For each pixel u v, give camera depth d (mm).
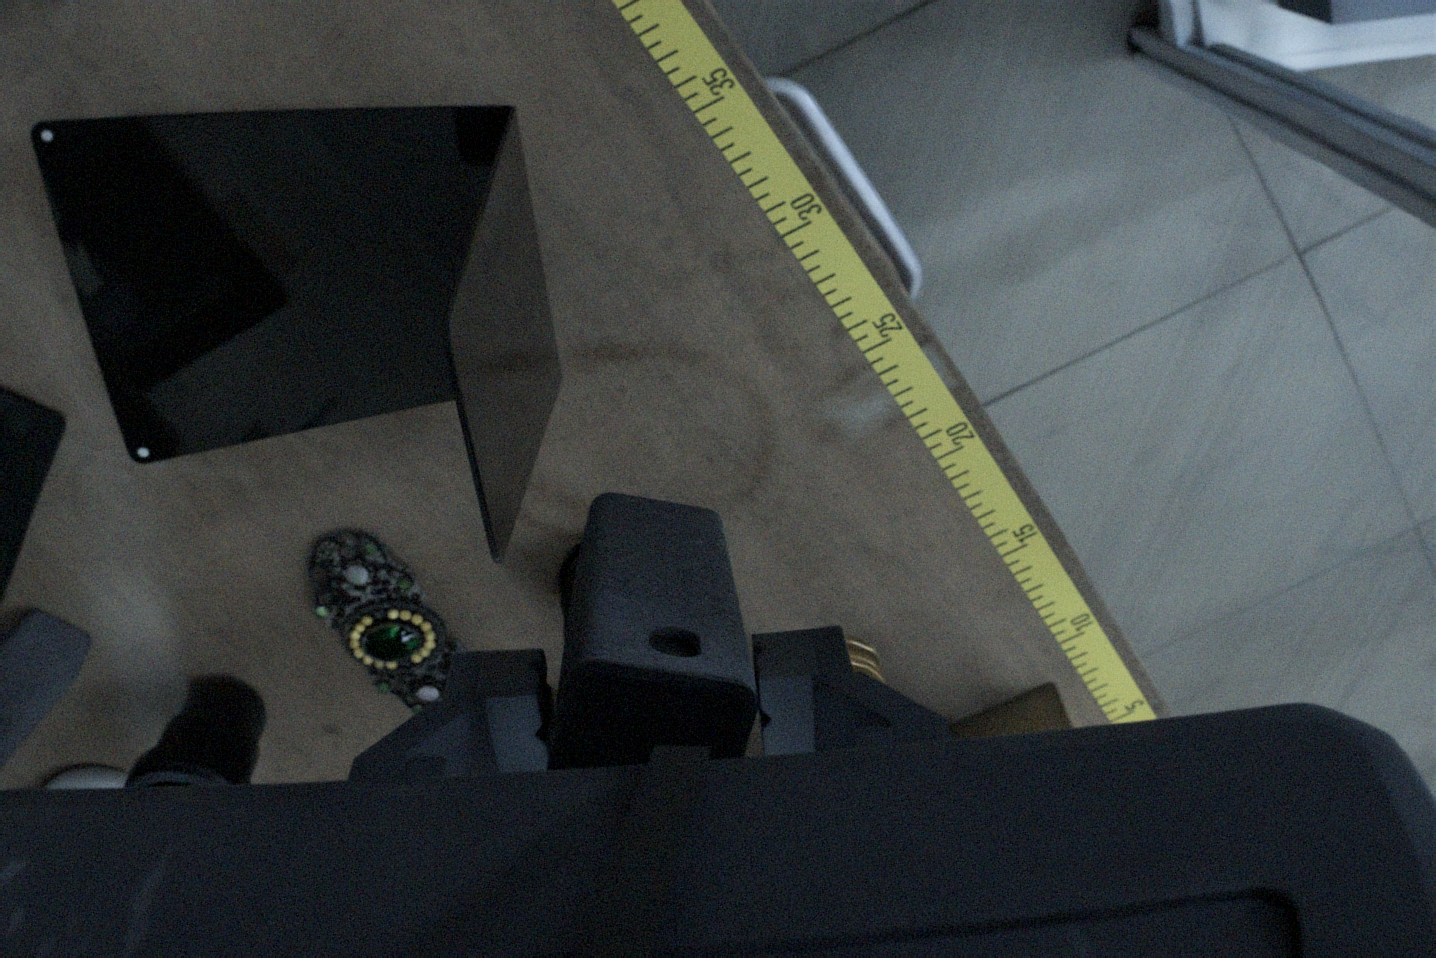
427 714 207
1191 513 1410
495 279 328
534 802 173
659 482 462
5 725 424
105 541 468
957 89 1177
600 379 442
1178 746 175
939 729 195
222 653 494
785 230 418
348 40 383
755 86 395
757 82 395
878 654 502
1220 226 1248
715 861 161
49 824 170
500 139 398
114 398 436
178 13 376
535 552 475
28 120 389
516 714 214
